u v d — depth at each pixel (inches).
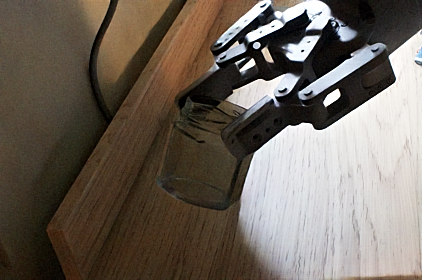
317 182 20.98
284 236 19.07
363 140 22.50
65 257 18.54
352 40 16.29
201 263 18.76
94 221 19.75
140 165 23.55
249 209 20.47
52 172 21.89
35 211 20.68
